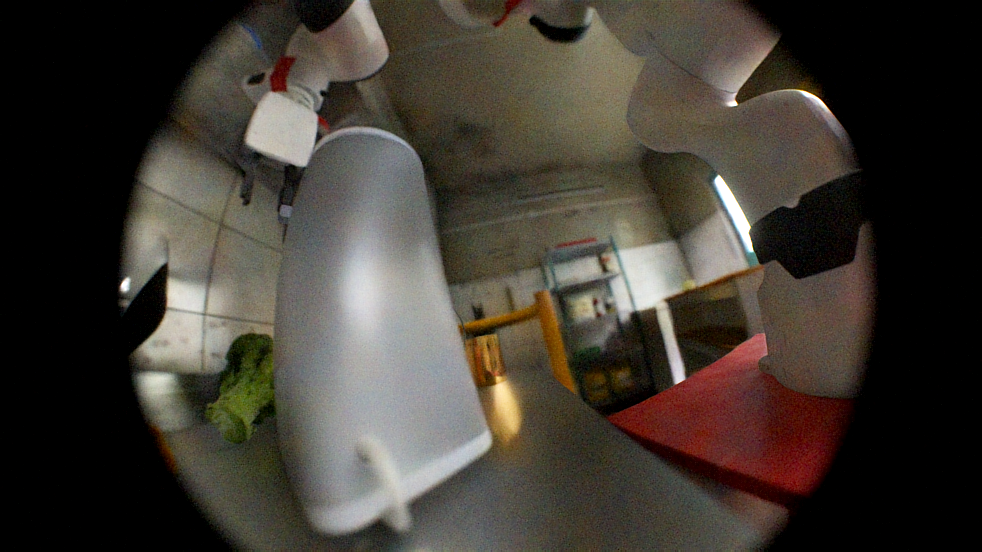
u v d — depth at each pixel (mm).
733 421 108
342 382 82
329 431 71
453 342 142
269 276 437
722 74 125
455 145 2172
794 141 83
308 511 56
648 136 234
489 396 324
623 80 1609
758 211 125
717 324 1325
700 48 118
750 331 603
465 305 2480
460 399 130
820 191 75
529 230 2665
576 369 1858
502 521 71
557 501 78
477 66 1402
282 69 194
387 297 114
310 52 212
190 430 162
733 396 138
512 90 1666
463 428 123
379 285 112
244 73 196
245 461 115
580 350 2202
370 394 90
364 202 118
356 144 129
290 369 76
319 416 72
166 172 188
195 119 206
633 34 195
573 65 1469
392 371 103
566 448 125
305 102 235
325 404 75
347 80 278
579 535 56
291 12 266
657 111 192
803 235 89
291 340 81
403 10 895
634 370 2211
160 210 185
